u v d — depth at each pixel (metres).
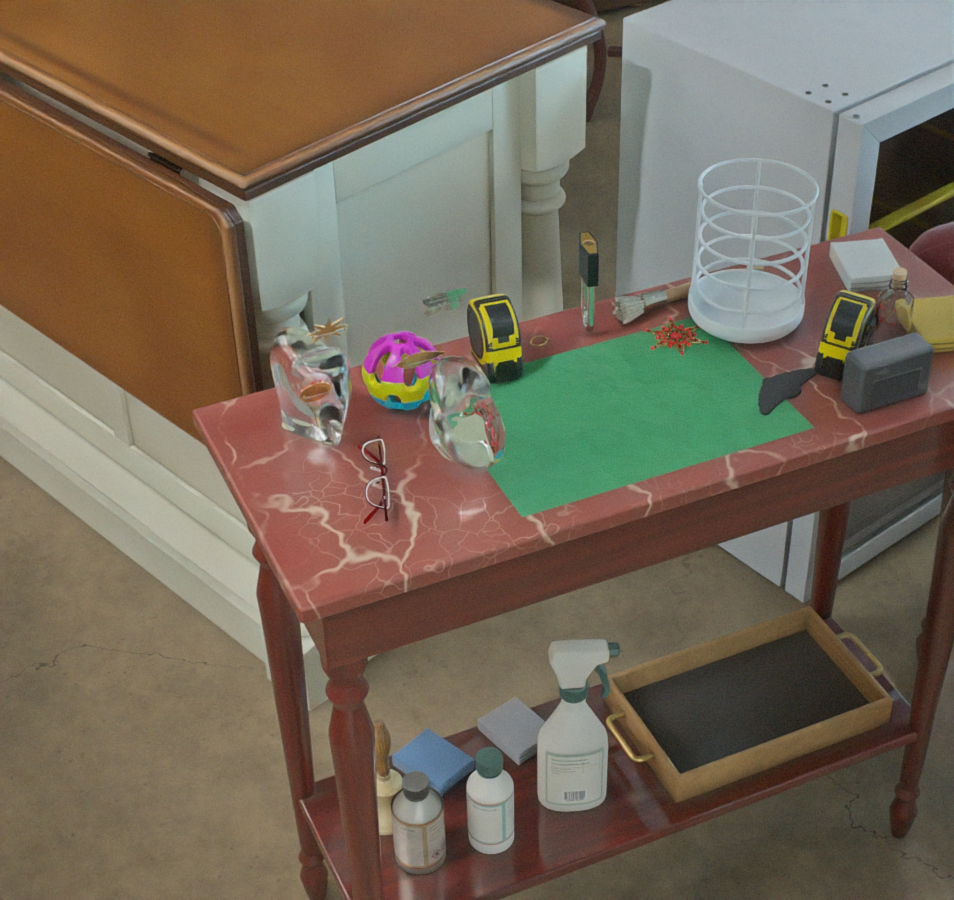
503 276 2.507
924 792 2.423
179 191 2.057
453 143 2.305
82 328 2.426
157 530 2.797
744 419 1.797
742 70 2.336
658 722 2.238
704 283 1.976
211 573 2.710
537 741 2.202
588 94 4.051
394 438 1.788
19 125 2.282
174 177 2.090
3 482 3.041
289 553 1.648
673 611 2.734
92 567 2.854
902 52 2.371
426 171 2.304
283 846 2.378
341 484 1.730
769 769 2.180
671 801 2.143
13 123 2.293
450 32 2.314
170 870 2.349
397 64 2.238
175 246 2.119
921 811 2.396
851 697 2.263
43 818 2.427
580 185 3.838
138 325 2.292
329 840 2.108
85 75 2.240
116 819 2.423
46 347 2.963
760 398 1.821
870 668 2.317
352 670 1.704
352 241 2.261
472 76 2.210
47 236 2.374
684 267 2.607
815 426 1.786
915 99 2.256
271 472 1.748
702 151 2.467
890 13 2.477
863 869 2.319
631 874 2.324
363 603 1.614
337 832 2.118
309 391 1.653
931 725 2.216
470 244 2.437
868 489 1.875
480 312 1.835
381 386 1.780
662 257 2.639
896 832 2.348
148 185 2.098
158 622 2.744
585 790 2.110
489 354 1.837
